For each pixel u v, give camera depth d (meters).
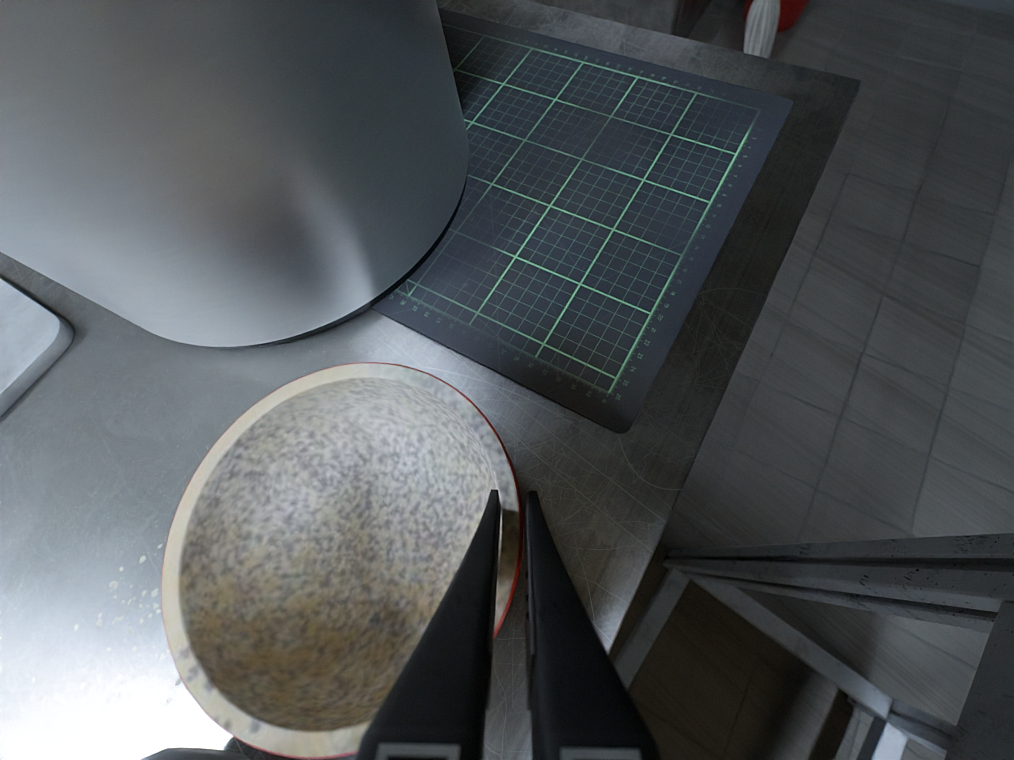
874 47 1.583
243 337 0.275
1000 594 0.222
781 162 0.315
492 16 0.413
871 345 1.165
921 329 1.169
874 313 1.198
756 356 1.183
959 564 0.265
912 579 0.282
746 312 0.273
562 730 0.096
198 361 0.297
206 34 0.147
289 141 0.187
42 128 0.146
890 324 1.182
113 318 0.319
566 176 0.325
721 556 0.659
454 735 0.094
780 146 0.321
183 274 0.216
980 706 0.201
